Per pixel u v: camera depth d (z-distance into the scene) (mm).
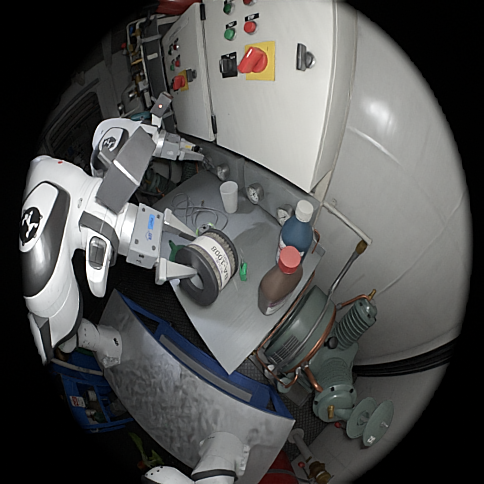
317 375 452
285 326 552
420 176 169
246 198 680
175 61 239
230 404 360
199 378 409
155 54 266
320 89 125
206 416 329
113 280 1442
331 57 81
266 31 98
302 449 426
